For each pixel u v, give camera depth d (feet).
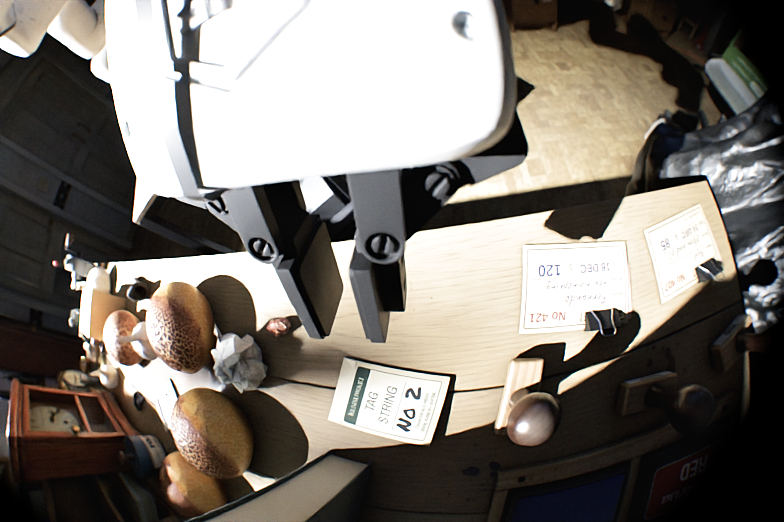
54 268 4.008
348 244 0.789
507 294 0.561
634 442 0.193
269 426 0.655
